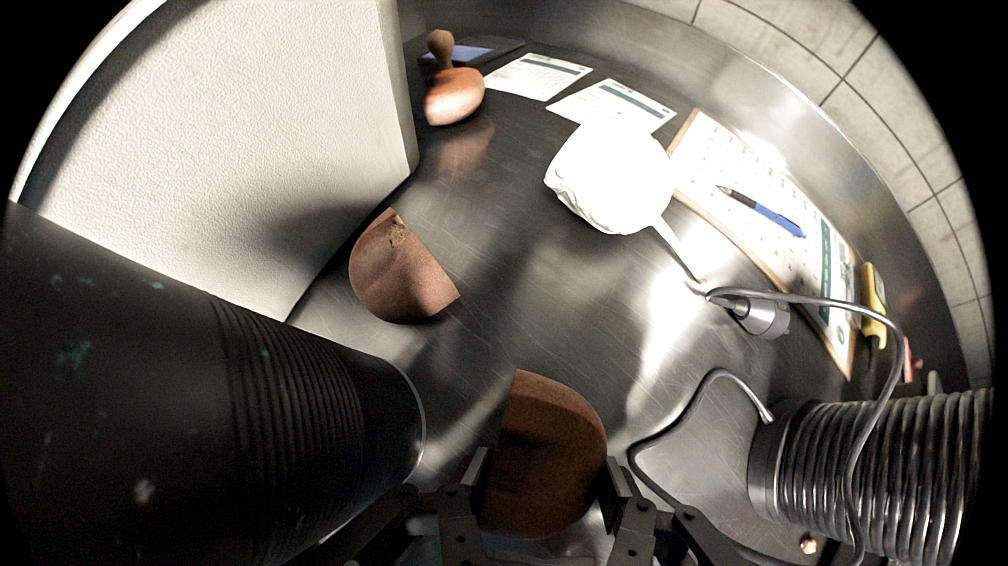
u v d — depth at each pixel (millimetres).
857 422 59
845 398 123
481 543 62
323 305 183
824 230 150
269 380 52
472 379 162
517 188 186
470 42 257
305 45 55
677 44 145
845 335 129
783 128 136
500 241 178
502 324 167
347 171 140
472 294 172
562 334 162
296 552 58
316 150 109
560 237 175
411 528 88
